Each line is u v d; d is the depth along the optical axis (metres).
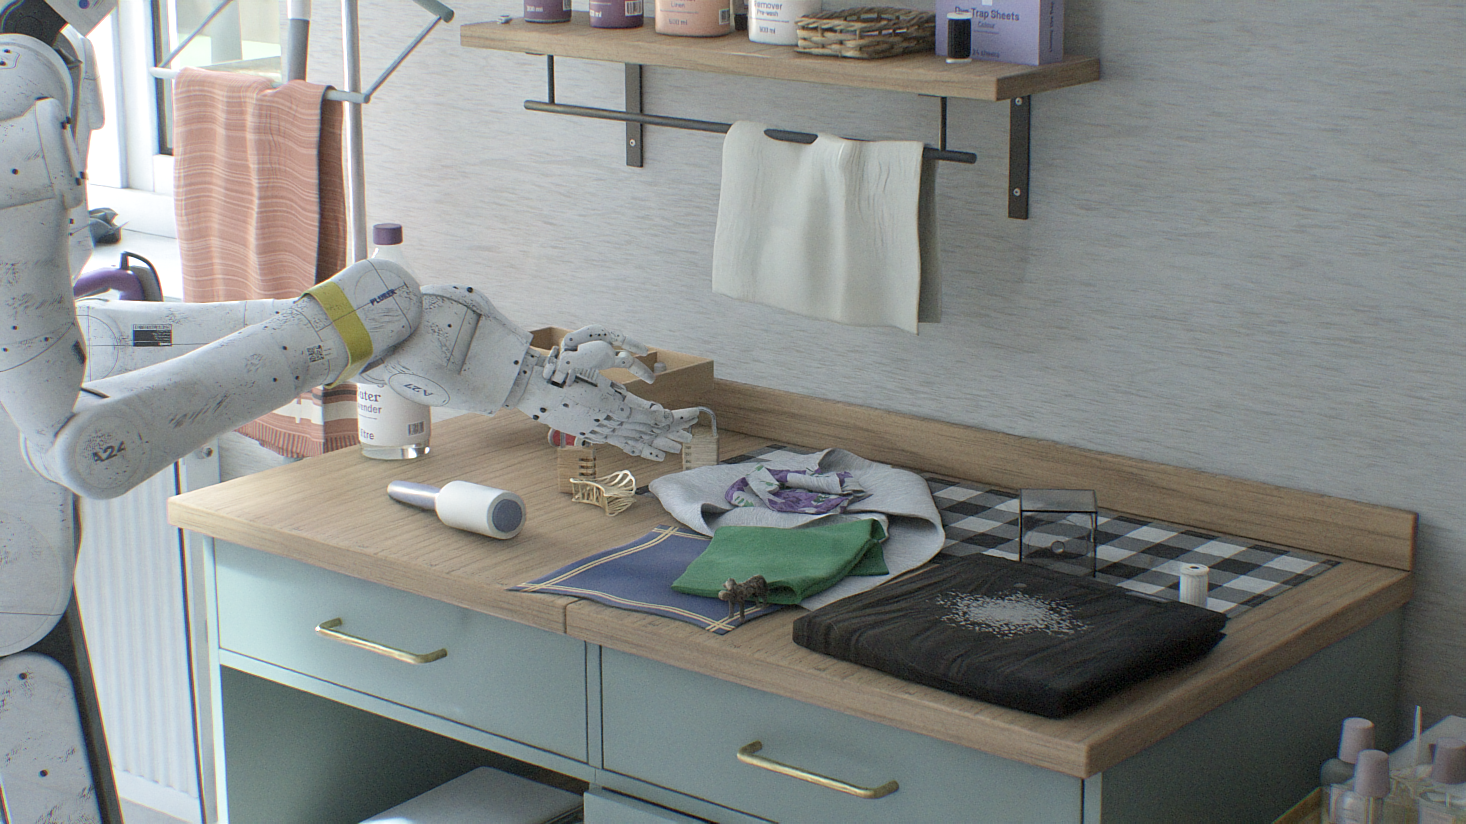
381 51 3.641
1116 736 2.376
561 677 2.789
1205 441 2.957
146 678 4.084
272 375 2.500
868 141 2.973
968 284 3.114
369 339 2.539
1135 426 3.010
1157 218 2.941
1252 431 2.918
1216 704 2.510
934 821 2.516
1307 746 2.694
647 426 2.659
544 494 3.081
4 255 2.316
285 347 2.512
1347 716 2.755
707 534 2.911
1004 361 3.104
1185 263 2.930
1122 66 2.932
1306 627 2.634
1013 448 3.075
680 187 3.358
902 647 2.493
